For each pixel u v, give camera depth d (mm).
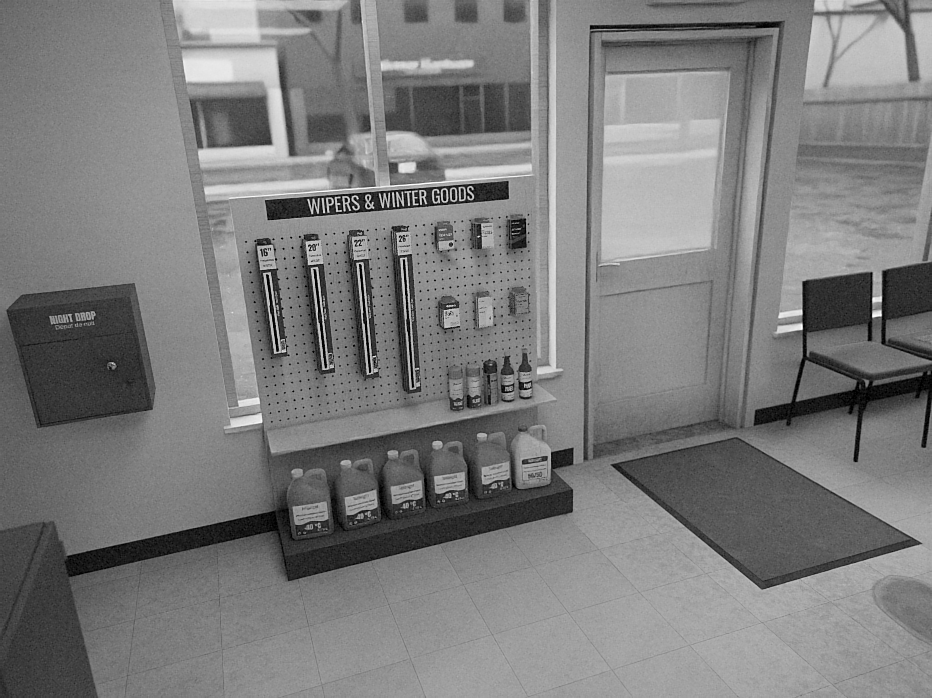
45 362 2537
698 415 4133
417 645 2537
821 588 2743
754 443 3894
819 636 2505
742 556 2930
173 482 3060
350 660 2484
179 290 2843
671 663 2409
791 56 3475
